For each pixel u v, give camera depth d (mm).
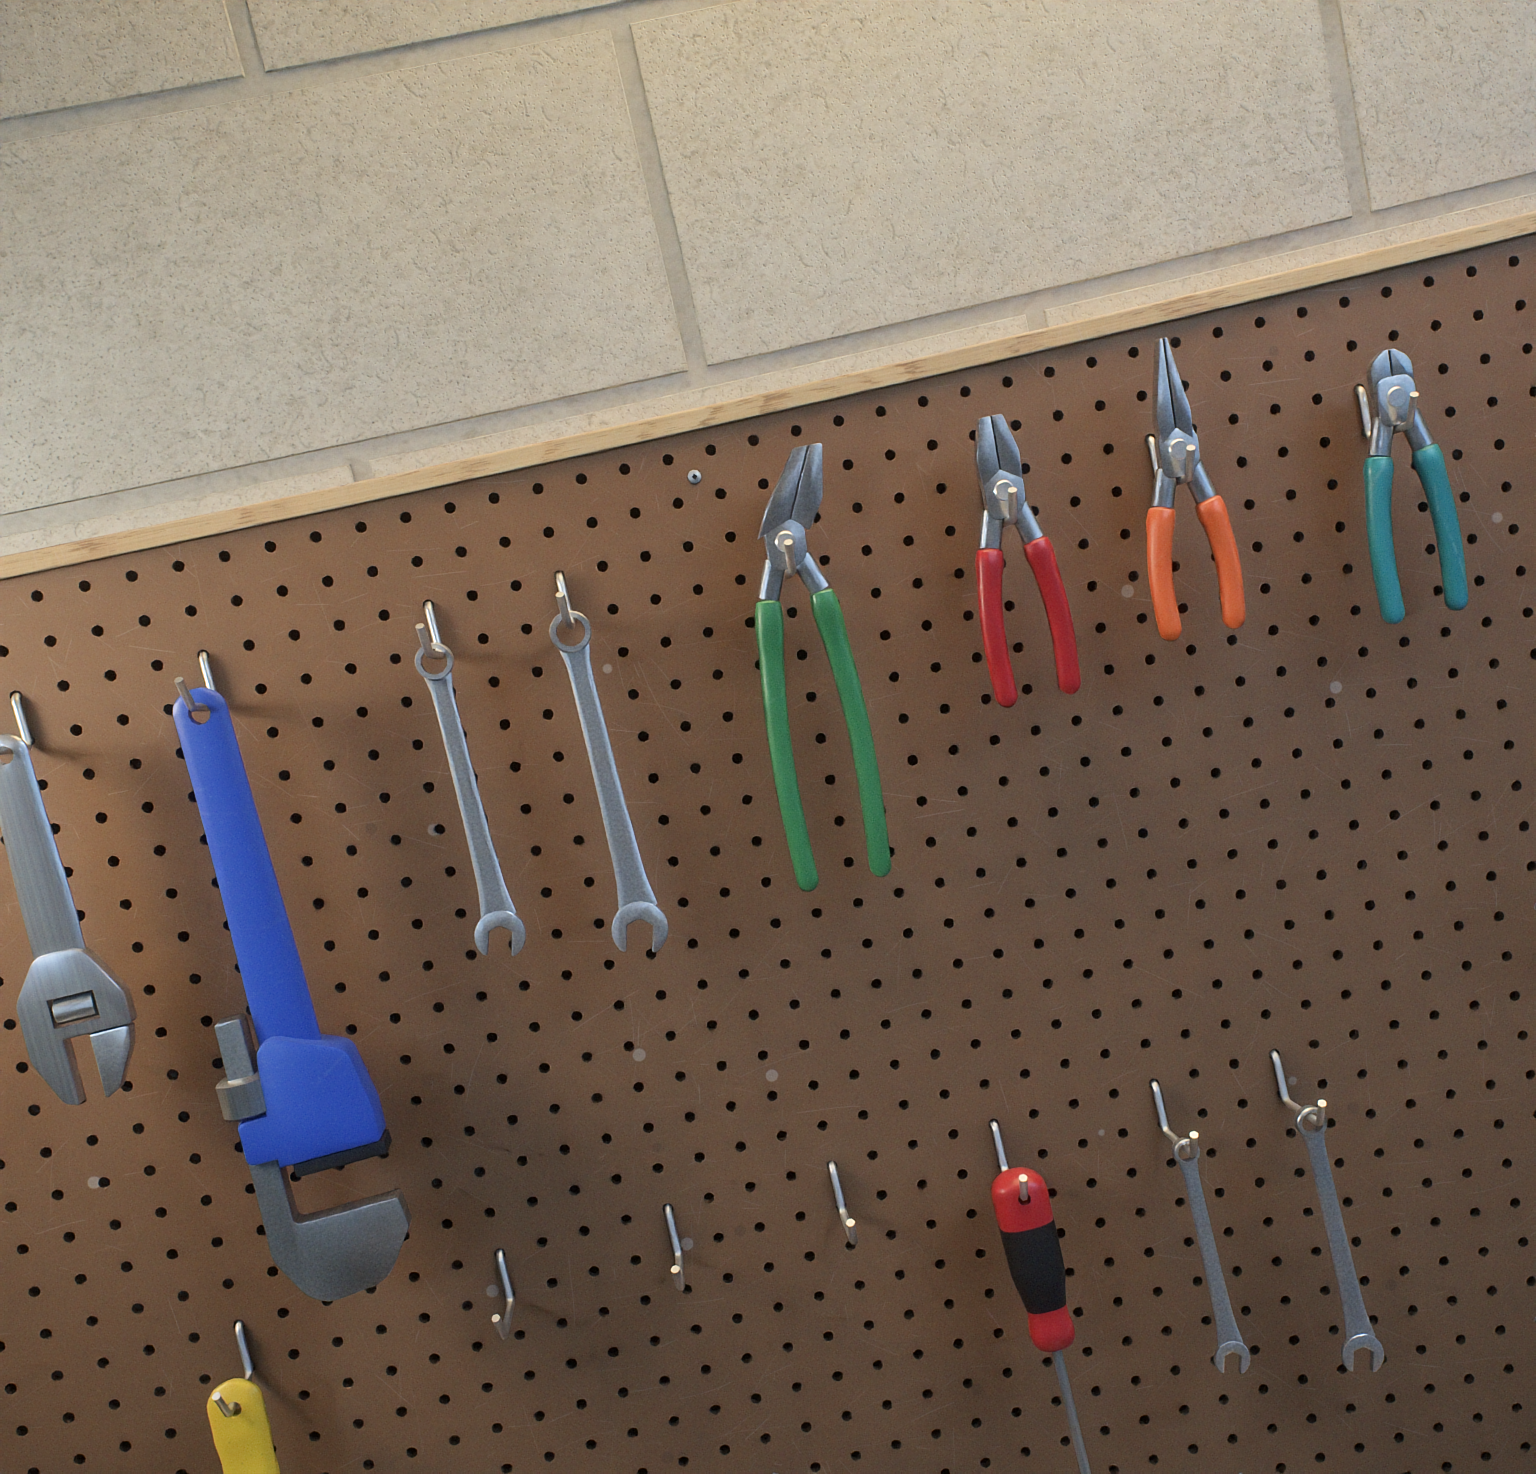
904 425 1065
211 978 1057
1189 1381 1145
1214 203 1096
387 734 1053
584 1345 1102
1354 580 1103
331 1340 1086
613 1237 1097
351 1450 1094
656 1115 1093
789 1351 1117
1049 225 1087
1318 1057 1132
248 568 1035
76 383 1040
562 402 1071
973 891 1099
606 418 1072
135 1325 1073
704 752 1073
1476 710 1119
